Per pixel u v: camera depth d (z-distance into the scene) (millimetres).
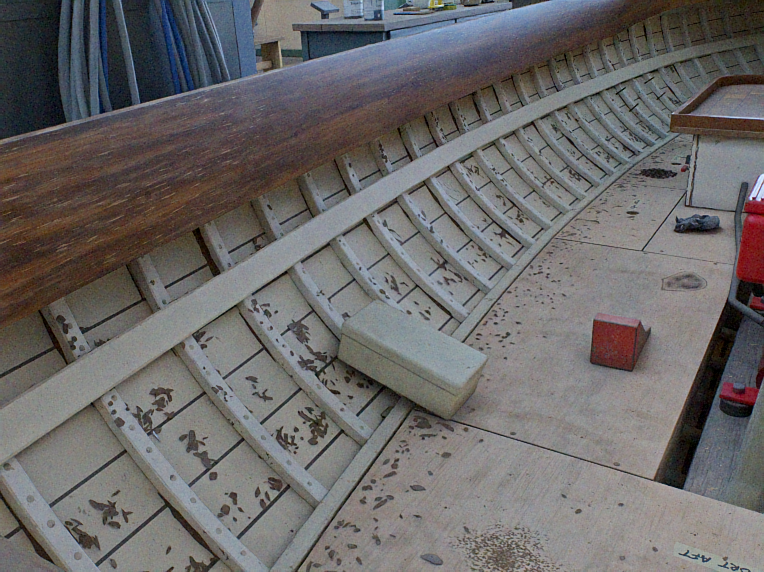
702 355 1242
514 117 2108
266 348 1114
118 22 1457
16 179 618
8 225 616
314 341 1193
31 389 788
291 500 960
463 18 4473
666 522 881
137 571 797
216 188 878
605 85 2657
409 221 1588
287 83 991
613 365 1212
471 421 1093
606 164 2352
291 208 1311
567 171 2230
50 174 650
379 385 1204
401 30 3886
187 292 1021
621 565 822
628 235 1790
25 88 1453
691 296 1457
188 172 827
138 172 753
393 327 1143
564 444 1031
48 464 807
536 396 1148
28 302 644
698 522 879
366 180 1535
